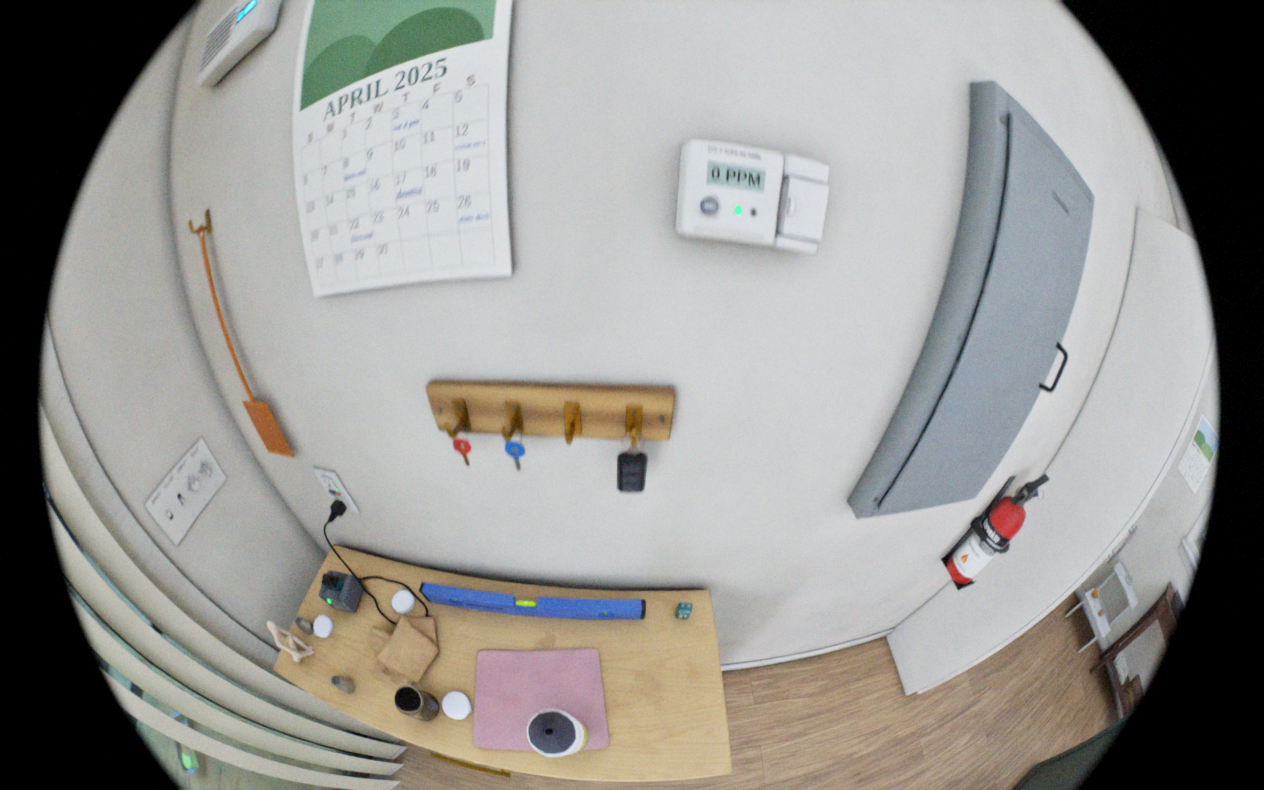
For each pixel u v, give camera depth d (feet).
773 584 2.194
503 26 0.545
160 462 0.710
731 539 1.820
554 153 0.817
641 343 1.164
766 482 1.555
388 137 0.703
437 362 1.200
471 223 0.895
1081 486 1.225
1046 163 0.426
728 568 2.014
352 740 1.568
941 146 0.671
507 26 0.547
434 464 1.508
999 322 0.856
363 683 1.248
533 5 0.527
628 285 1.051
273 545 1.664
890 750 2.167
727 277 1.030
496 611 1.851
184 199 0.539
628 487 1.343
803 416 1.335
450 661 1.534
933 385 1.073
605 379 1.245
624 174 0.858
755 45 0.601
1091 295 0.782
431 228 0.893
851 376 1.223
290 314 1.038
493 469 1.512
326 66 0.480
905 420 1.241
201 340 1.038
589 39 0.613
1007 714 1.627
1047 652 2.029
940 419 1.129
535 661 1.615
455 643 1.640
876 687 3.059
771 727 2.915
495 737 1.191
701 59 0.646
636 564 1.961
